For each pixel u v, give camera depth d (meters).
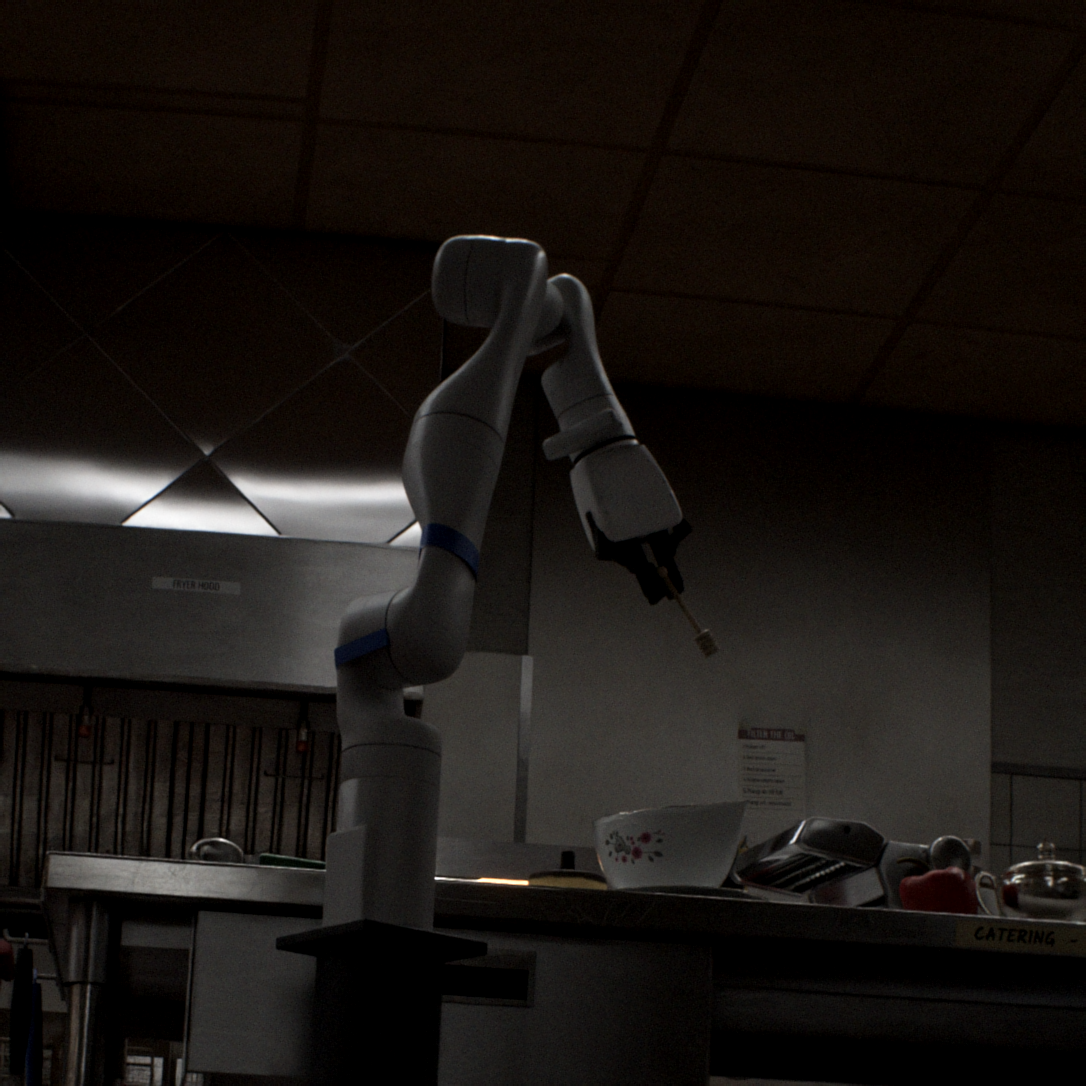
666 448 5.902
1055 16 4.264
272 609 5.108
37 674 5.046
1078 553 5.946
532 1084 2.700
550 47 4.497
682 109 4.685
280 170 5.001
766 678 5.816
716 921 2.729
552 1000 2.718
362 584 5.133
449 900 2.709
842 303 5.437
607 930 2.722
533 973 2.720
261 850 5.424
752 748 5.781
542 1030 2.711
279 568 5.125
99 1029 2.693
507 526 5.837
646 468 3.055
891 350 5.654
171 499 5.135
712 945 2.769
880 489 5.928
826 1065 3.391
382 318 5.248
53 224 5.228
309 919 2.713
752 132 4.751
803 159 4.839
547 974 2.723
